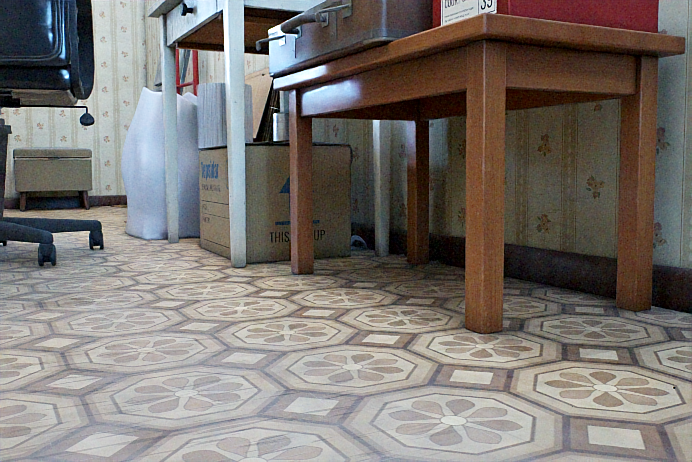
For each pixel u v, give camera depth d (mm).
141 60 4605
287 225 1769
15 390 747
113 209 4161
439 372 801
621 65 1083
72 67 1707
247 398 715
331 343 937
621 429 623
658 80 1157
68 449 588
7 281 1484
